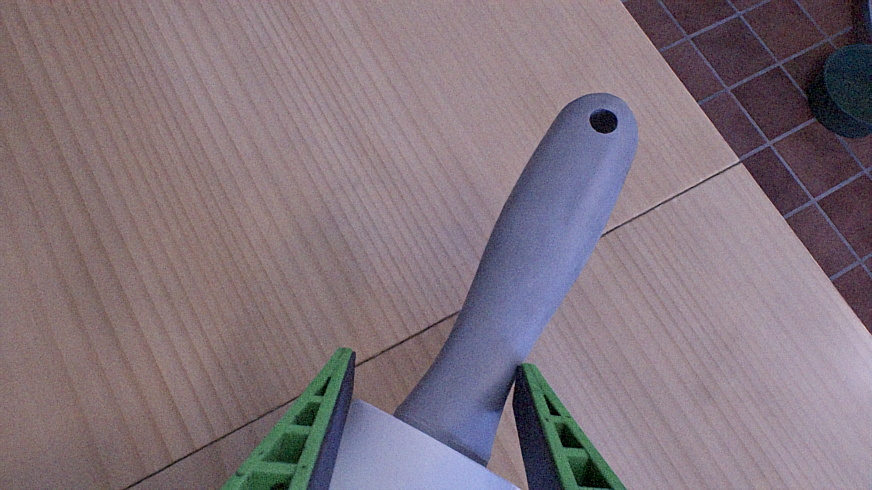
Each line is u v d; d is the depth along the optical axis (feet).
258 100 0.937
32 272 0.832
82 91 0.921
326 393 0.479
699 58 4.719
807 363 0.870
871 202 4.435
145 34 0.959
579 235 0.602
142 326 0.820
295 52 0.968
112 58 0.941
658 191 0.938
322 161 0.913
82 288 0.830
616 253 0.901
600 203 0.616
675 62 4.691
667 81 1.001
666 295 0.887
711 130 0.978
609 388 0.839
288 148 0.916
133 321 0.821
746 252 0.917
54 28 0.950
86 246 0.848
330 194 0.898
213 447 0.780
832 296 0.904
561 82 0.986
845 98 4.684
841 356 0.877
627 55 1.011
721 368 0.859
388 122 0.941
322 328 0.836
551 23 1.020
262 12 0.986
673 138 0.968
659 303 0.882
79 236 0.852
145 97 0.925
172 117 0.918
